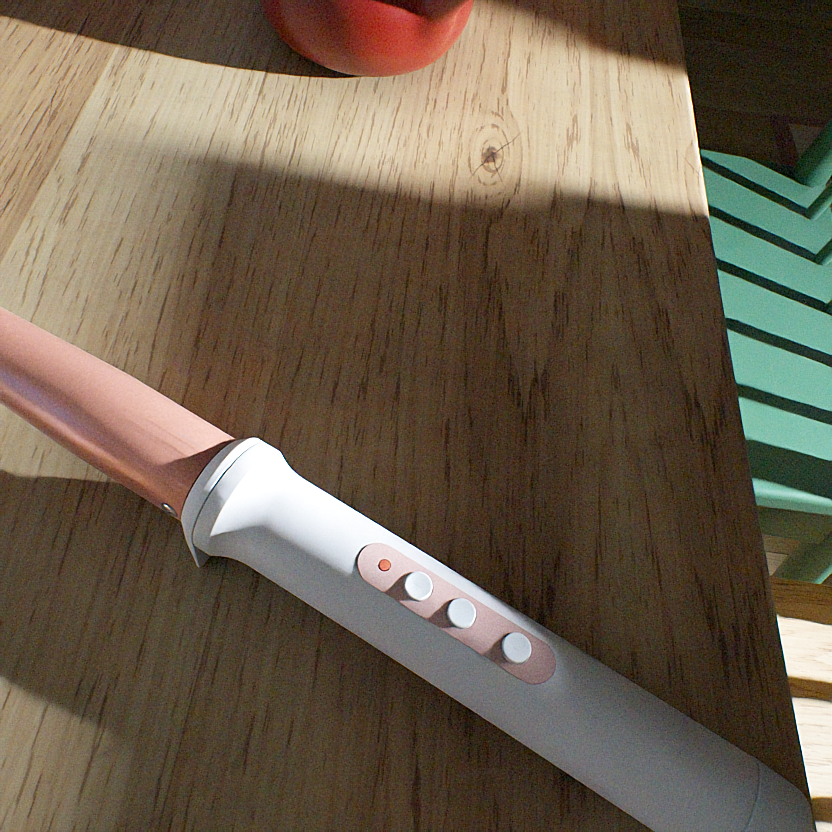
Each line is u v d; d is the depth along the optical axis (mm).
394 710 212
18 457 239
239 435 252
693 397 285
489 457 260
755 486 618
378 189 324
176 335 271
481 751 210
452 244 312
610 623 234
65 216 294
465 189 331
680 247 328
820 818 491
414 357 279
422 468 254
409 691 215
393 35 334
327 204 316
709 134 1646
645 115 375
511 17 407
